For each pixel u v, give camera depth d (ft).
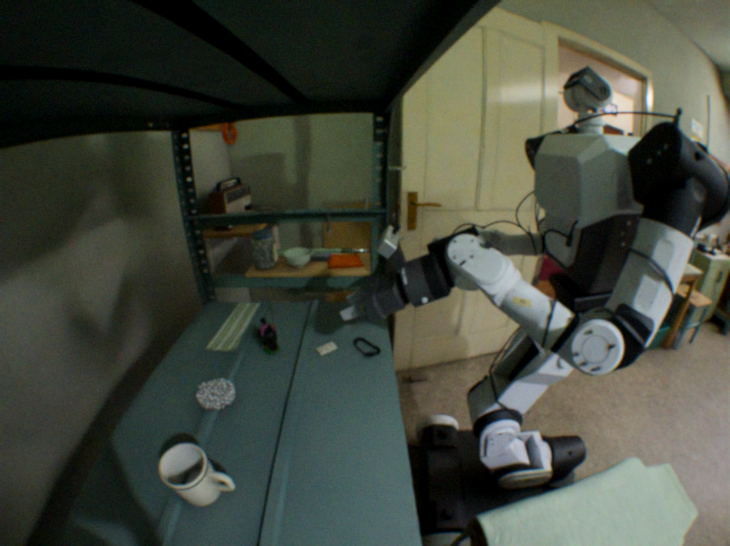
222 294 4.234
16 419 0.707
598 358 0.956
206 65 0.893
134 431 1.316
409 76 1.188
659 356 4.952
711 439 2.300
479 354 5.828
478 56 3.397
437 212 4.296
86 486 0.835
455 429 3.562
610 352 0.917
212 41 0.674
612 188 1.093
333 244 4.970
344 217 2.588
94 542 0.557
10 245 0.859
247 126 4.157
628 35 3.209
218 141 3.876
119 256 2.014
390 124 2.092
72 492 0.939
